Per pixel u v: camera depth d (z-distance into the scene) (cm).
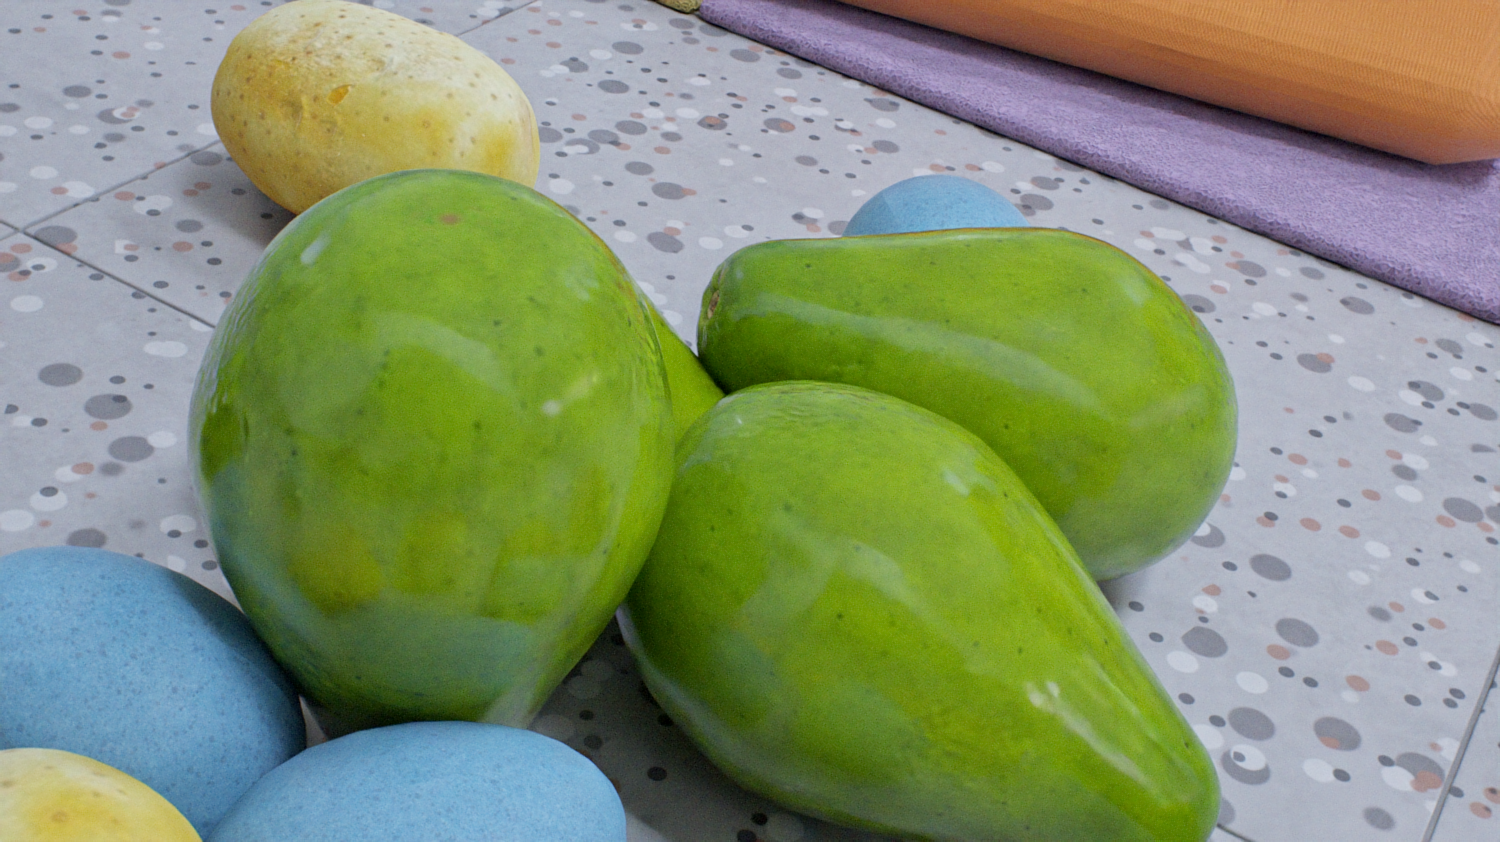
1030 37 71.9
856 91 71.1
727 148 65.6
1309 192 67.9
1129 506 43.9
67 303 51.9
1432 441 57.1
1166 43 69.9
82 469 46.2
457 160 52.4
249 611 33.8
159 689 32.5
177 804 32.7
